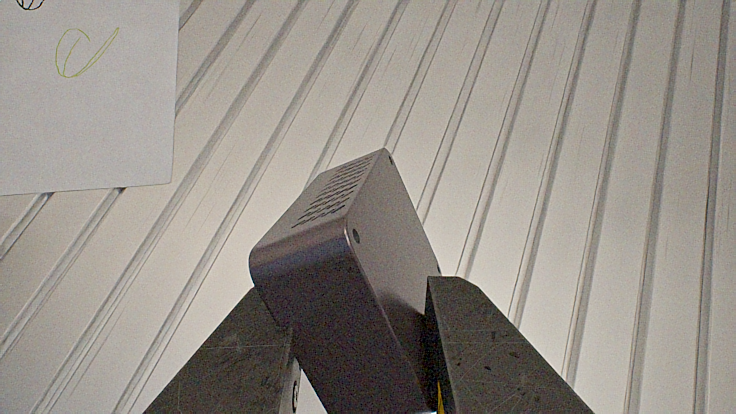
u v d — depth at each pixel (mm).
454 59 452
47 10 438
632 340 351
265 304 124
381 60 445
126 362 318
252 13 457
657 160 435
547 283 364
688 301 366
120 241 352
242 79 423
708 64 474
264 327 126
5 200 359
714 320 362
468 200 389
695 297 368
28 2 440
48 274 338
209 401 106
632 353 358
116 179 372
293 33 450
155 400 106
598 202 411
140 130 392
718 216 400
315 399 317
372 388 129
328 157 410
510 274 364
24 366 312
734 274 379
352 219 121
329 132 407
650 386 337
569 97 456
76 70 413
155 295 337
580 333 351
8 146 377
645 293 373
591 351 344
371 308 119
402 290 141
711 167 433
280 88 422
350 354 126
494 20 494
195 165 387
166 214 370
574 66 476
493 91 439
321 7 467
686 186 411
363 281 117
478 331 125
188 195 372
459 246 371
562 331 349
